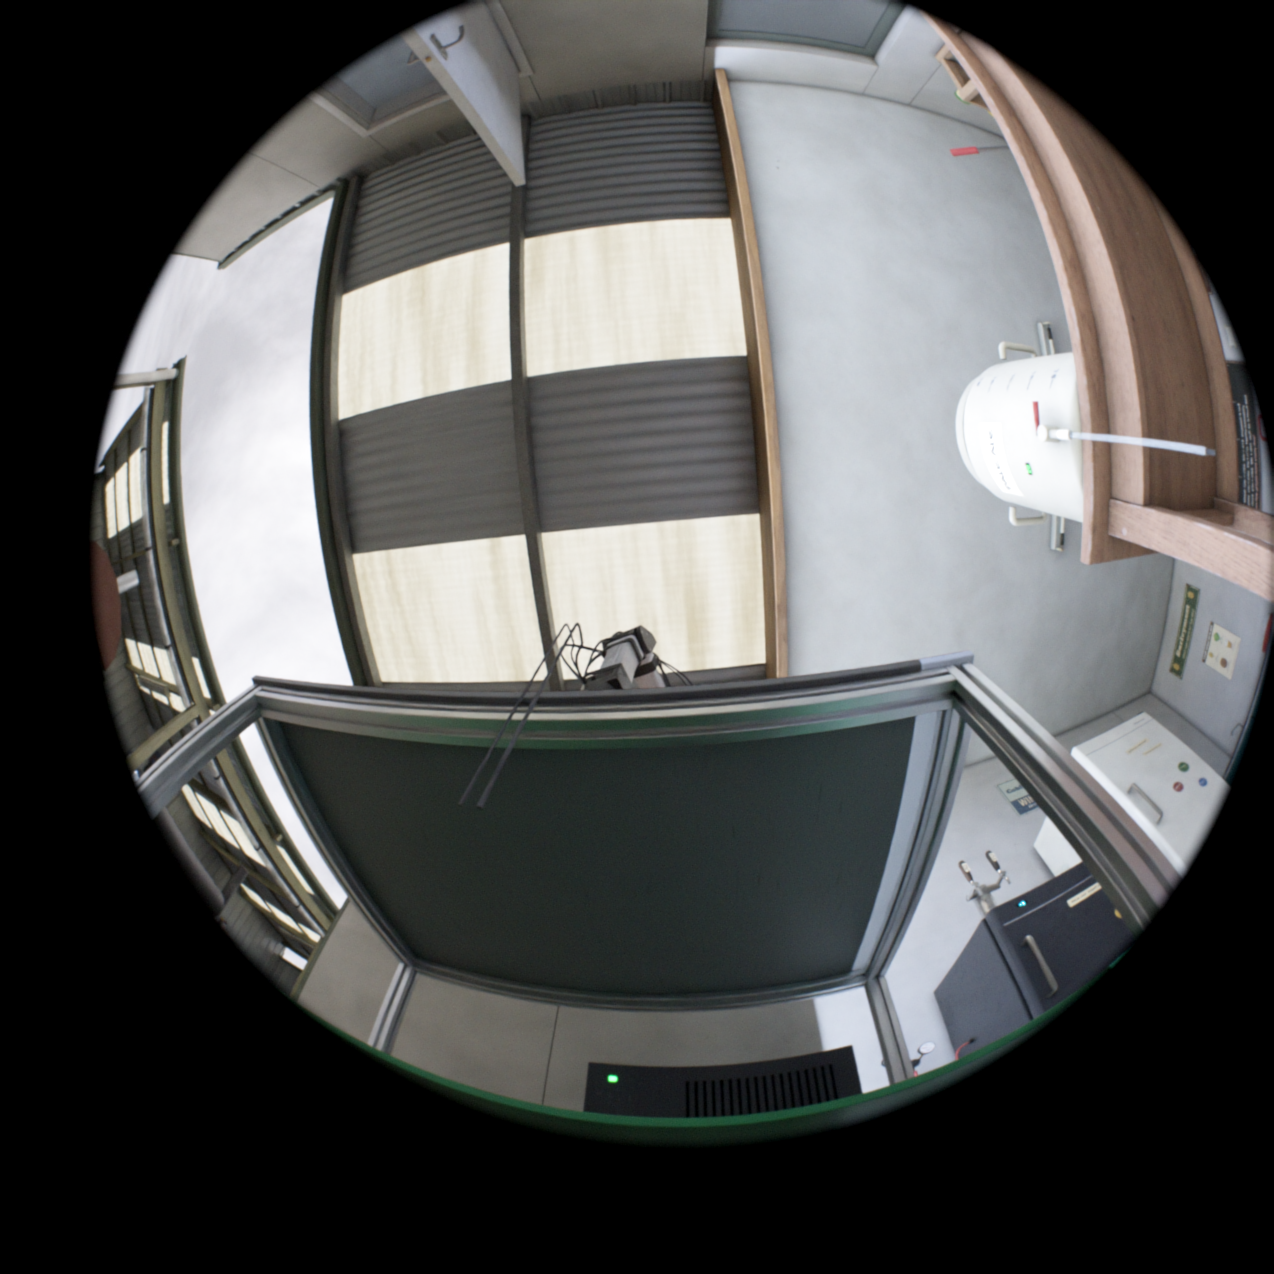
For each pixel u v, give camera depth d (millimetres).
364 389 2282
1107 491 553
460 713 680
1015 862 1658
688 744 673
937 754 721
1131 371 444
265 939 3824
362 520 2417
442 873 807
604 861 783
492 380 2311
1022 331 2031
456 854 791
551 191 2109
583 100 1865
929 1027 919
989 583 2311
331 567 2321
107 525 2697
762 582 2581
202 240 1316
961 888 1638
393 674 2614
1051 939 706
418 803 764
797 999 858
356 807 776
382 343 2236
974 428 877
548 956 867
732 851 777
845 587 2309
